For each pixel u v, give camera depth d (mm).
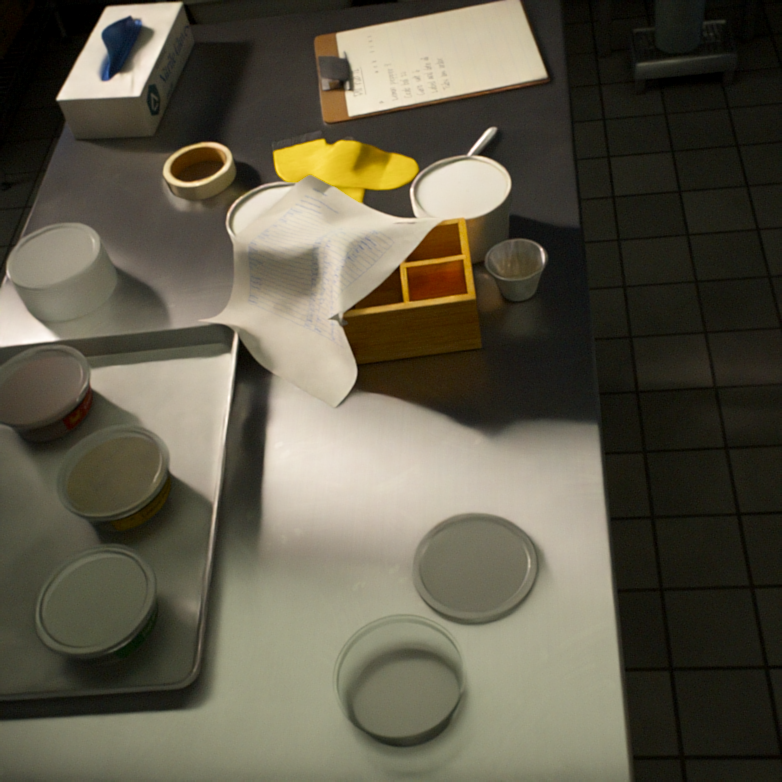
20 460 1222
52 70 3450
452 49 1608
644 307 2426
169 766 968
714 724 1810
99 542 1133
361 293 1193
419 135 1497
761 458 2128
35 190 3054
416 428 1170
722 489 2096
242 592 1072
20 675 1046
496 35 1614
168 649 1040
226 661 1026
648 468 2152
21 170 3126
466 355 1226
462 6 1688
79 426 1242
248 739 973
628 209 2637
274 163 1506
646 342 2361
